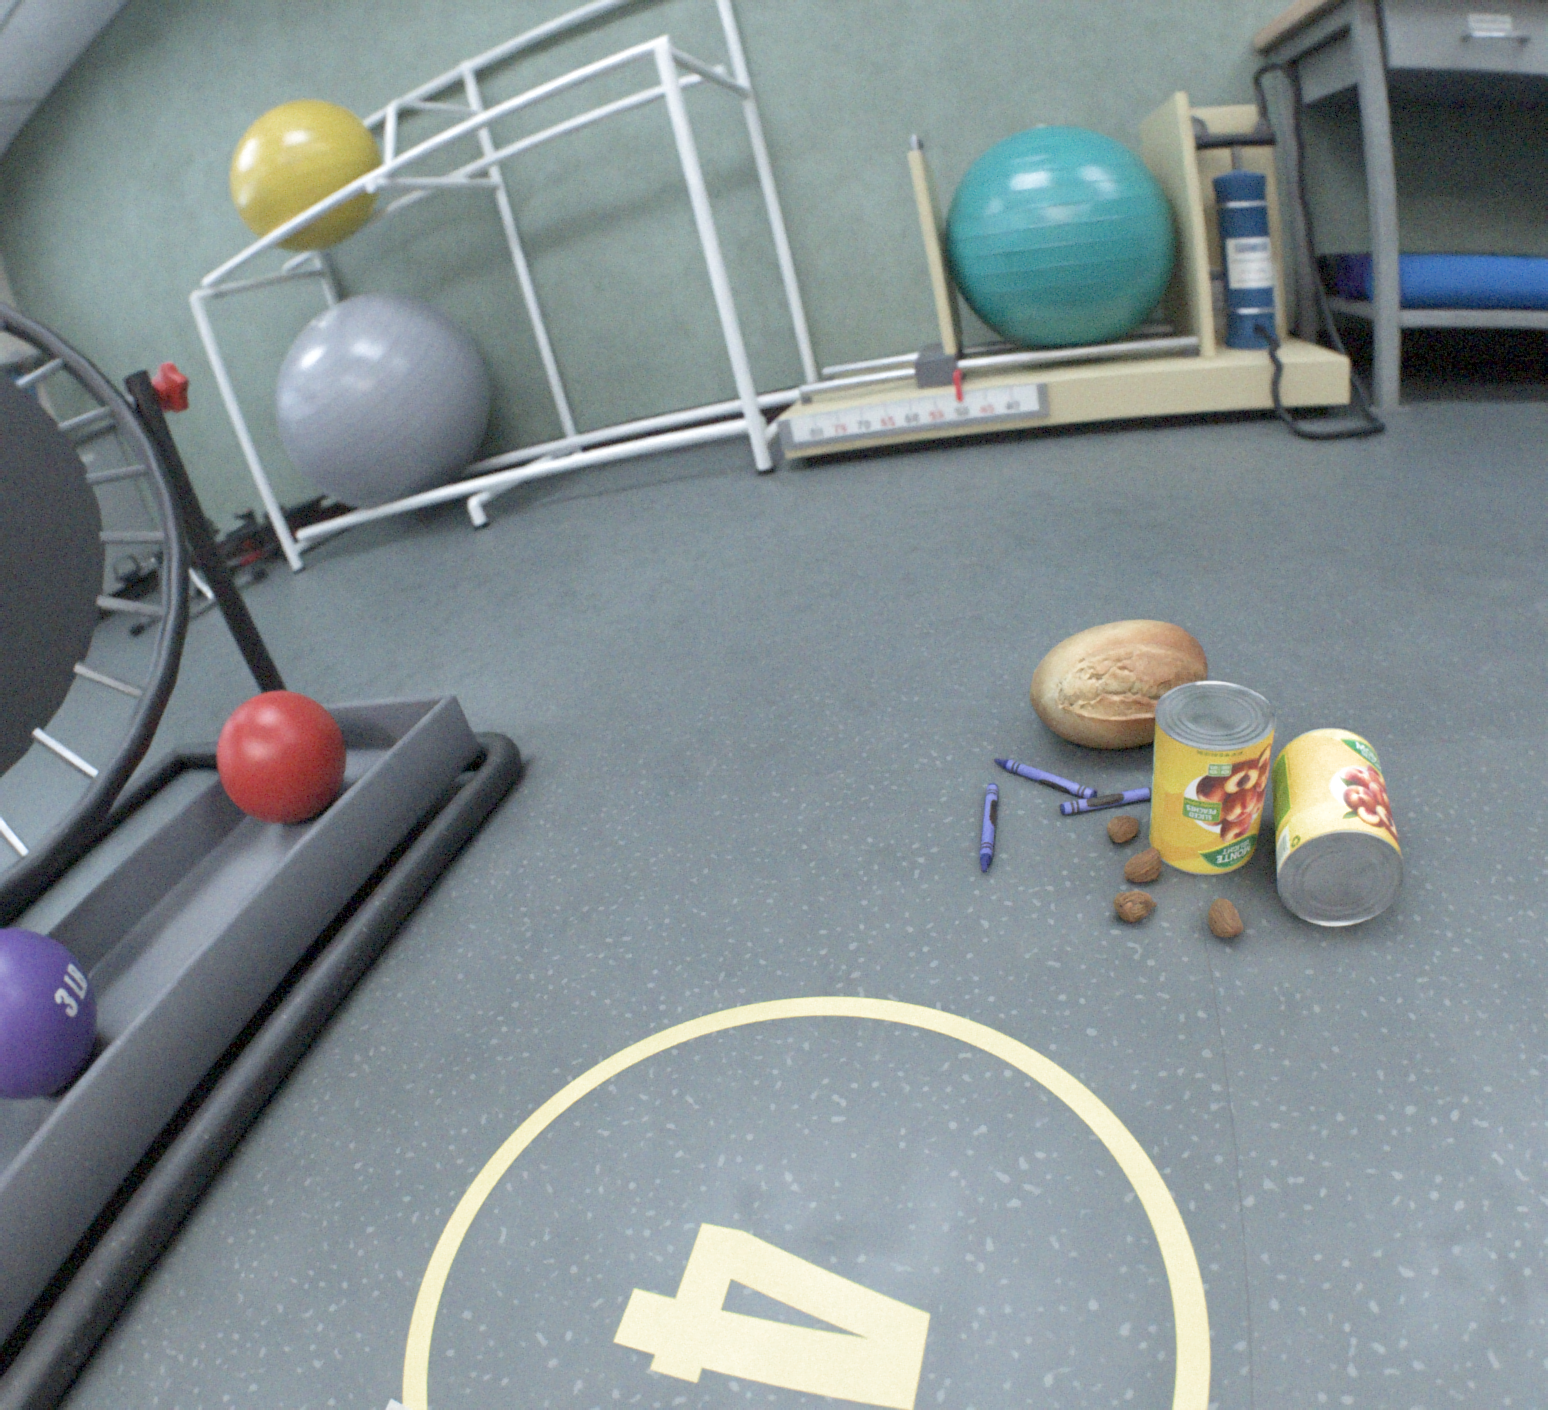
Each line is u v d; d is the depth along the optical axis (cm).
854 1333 27.6
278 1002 53.1
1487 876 37.4
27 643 49.3
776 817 61.8
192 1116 43.4
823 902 52.3
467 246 209.9
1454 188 132.1
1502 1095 26.5
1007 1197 31.7
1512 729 46.9
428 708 72.8
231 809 69.5
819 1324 28.2
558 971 51.6
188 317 246.2
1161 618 74.9
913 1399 24.4
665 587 115.3
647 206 192.9
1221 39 133.5
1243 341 136.4
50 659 50.6
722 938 51.4
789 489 149.2
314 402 175.1
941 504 121.1
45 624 51.2
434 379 186.5
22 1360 23.2
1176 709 44.9
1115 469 119.9
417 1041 47.7
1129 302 131.2
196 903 59.3
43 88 193.0
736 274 198.2
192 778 97.1
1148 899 43.8
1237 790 41.8
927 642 81.6
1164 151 126.8
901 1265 30.0
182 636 61.1
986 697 69.9
